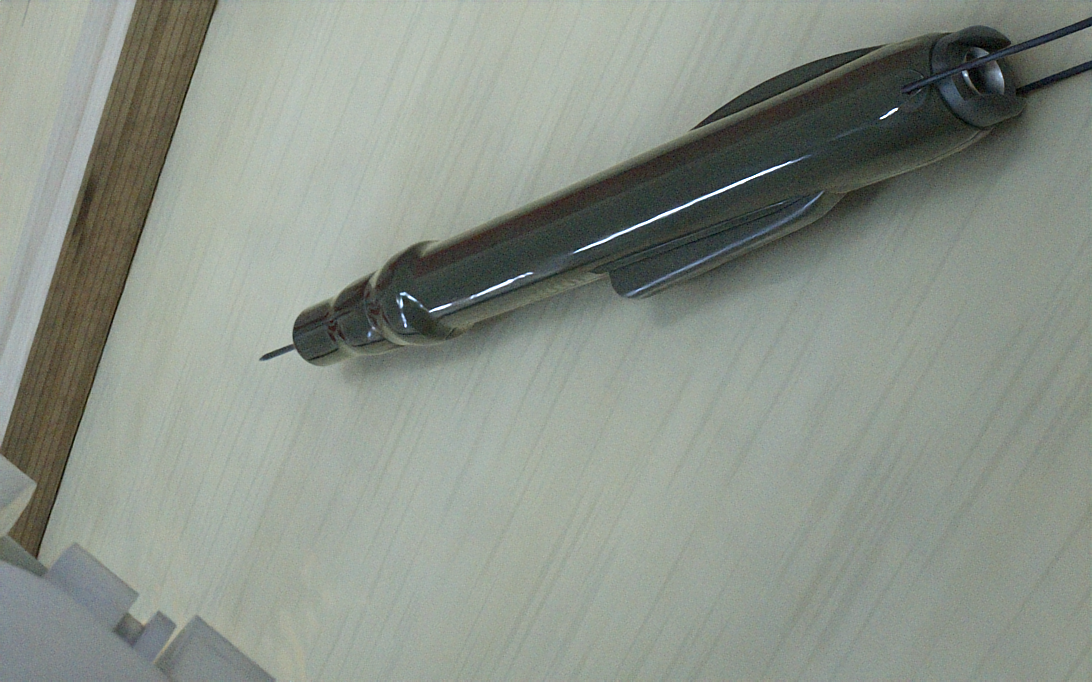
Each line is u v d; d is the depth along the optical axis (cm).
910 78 24.5
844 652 26.9
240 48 49.9
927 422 26.0
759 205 27.5
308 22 46.1
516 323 35.9
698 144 28.4
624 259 30.6
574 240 31.1
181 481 50.1
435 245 35.8
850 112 25.3
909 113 24.5
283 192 46.3
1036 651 23.9
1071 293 24.0
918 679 25.6
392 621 38.9
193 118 52.3
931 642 25.5
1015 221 25.0
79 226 53.7
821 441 27.9
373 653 39.5
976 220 25.6
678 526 30.7
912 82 24.3
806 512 28.0
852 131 25.3
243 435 46.8
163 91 52.5
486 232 33.7
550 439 34.4
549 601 33.8
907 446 26.3
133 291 55.1
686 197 28.5
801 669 27.7
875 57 25.4
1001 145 25.4
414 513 38.6
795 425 28.4
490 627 35.5
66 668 5.7
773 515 28.7
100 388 56.7
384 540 39.6
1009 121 25.3
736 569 29.3
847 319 27.7
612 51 34.0
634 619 31.5
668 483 31.1
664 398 31.5
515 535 35.1
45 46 65.9
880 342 27.0
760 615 28.7
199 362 49.9
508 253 32.8
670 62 32.4
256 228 47.5
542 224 31.9
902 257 26.8
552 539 34.0
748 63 30.5
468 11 39.0
